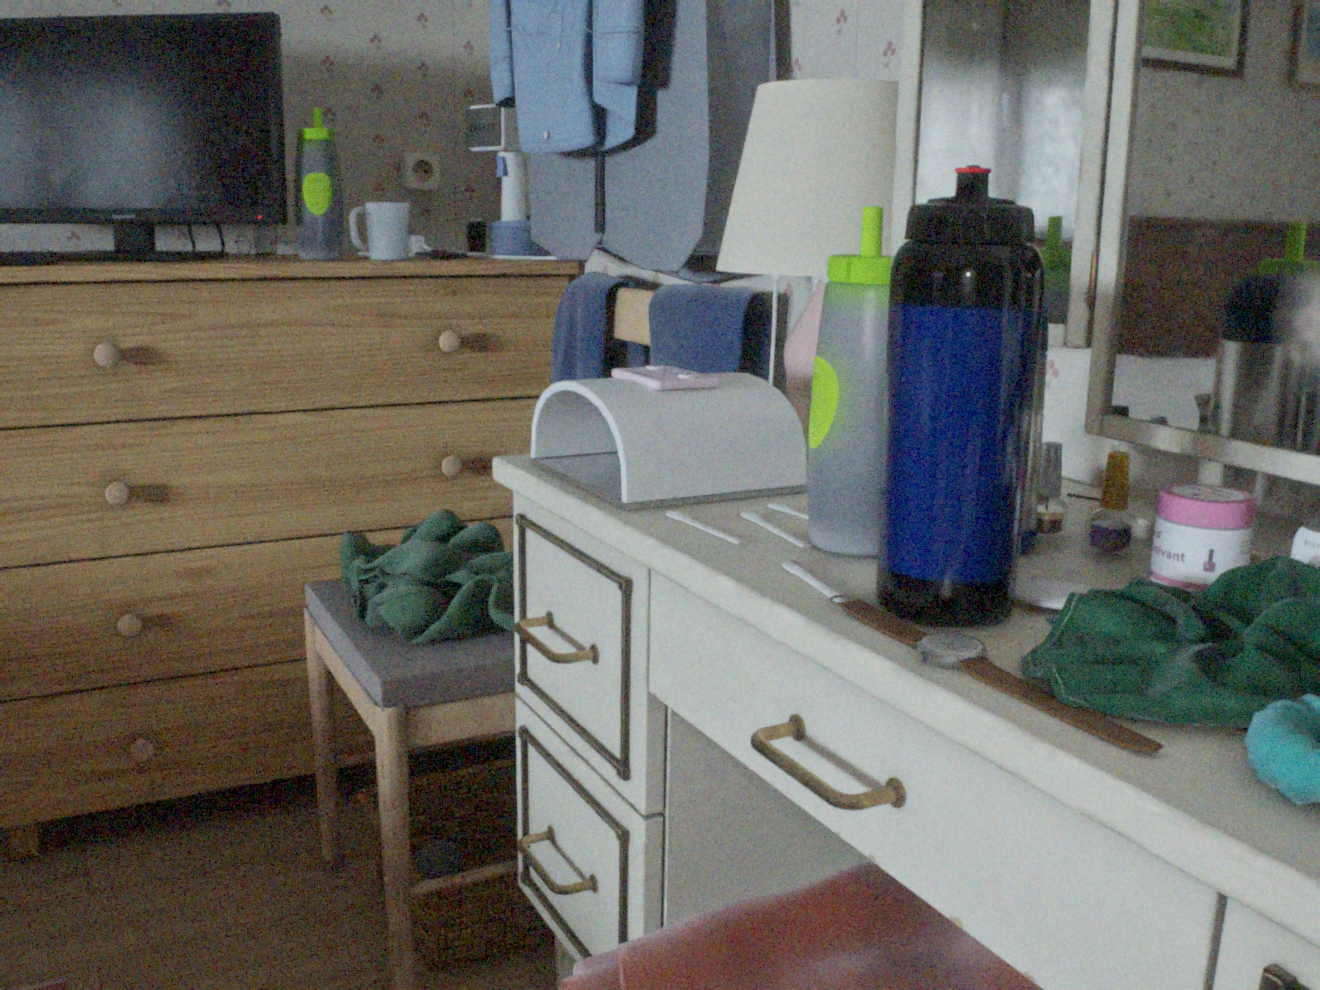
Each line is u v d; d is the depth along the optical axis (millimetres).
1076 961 543
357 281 1847
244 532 1845
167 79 1788
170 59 1781
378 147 2220
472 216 2329
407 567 1540
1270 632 584
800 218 1061
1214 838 454
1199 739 537
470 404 1972
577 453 1123
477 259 1991
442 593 1567
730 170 1432
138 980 1542
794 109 1066
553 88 1591
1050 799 550
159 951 1606
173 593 1814
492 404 1990
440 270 1891
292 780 2113
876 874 897
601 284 1736
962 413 647
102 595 1767
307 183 1837
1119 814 494
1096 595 668
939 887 628
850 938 856
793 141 1066
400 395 1915
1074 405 1089
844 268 788
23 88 1808
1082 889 537
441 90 2251
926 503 664
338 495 1902
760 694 773
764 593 741
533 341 2000
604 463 1091
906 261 652
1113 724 546
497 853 1870
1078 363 1080
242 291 1772
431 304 1908
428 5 2208
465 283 1927
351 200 2218
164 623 1817
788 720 742
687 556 821
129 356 1718
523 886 1223
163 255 1780
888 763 659
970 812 601
